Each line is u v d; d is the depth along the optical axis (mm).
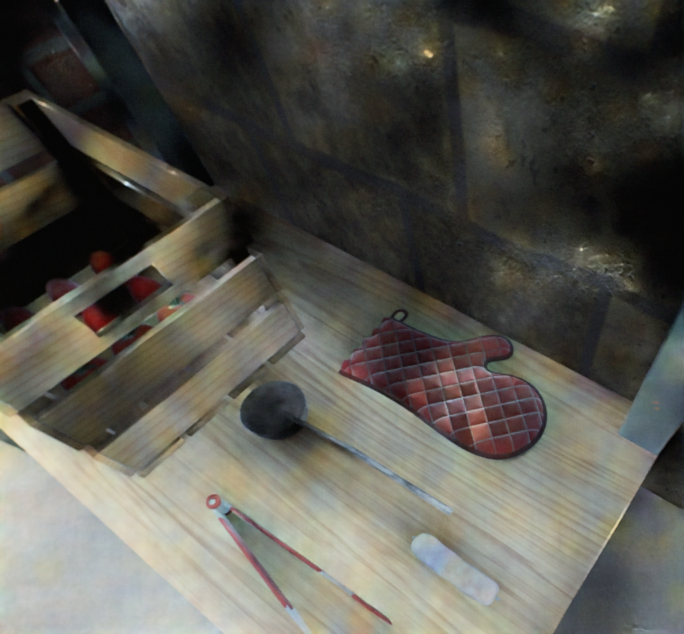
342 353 616
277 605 463
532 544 491
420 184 515
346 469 534
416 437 554
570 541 492
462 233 537
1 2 580
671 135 328
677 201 362
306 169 621
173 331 465
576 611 667
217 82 589
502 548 489
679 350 392
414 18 372
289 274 687
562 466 534
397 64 414
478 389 553
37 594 684
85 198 629
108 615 669
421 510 510
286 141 599
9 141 544
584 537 494
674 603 672
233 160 717
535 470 532
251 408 544
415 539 471
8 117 533
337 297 664
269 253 709
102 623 664
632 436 538
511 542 492
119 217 655
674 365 409
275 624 454
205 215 434
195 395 526
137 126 673
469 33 356
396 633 449
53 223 731
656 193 366
